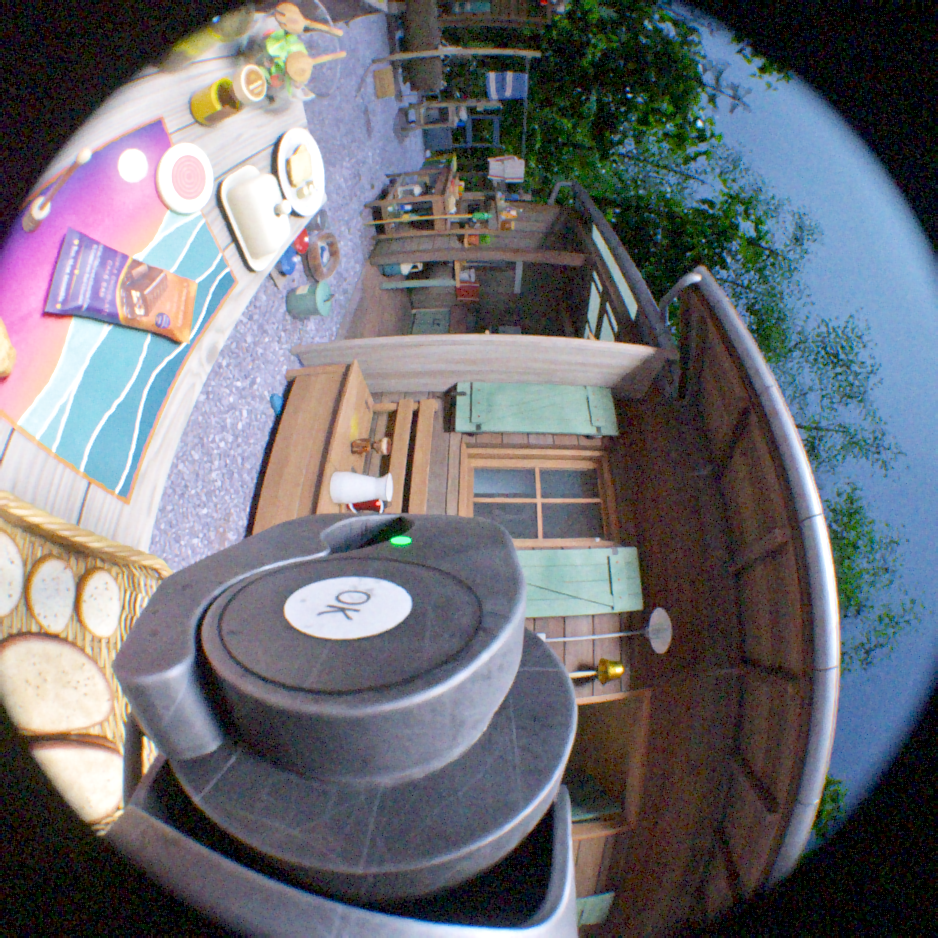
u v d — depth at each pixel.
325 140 1.555
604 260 2.871
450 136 4.653
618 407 2.089
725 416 1.543
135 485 0.241
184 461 1.026
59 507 0.142
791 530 0.905
